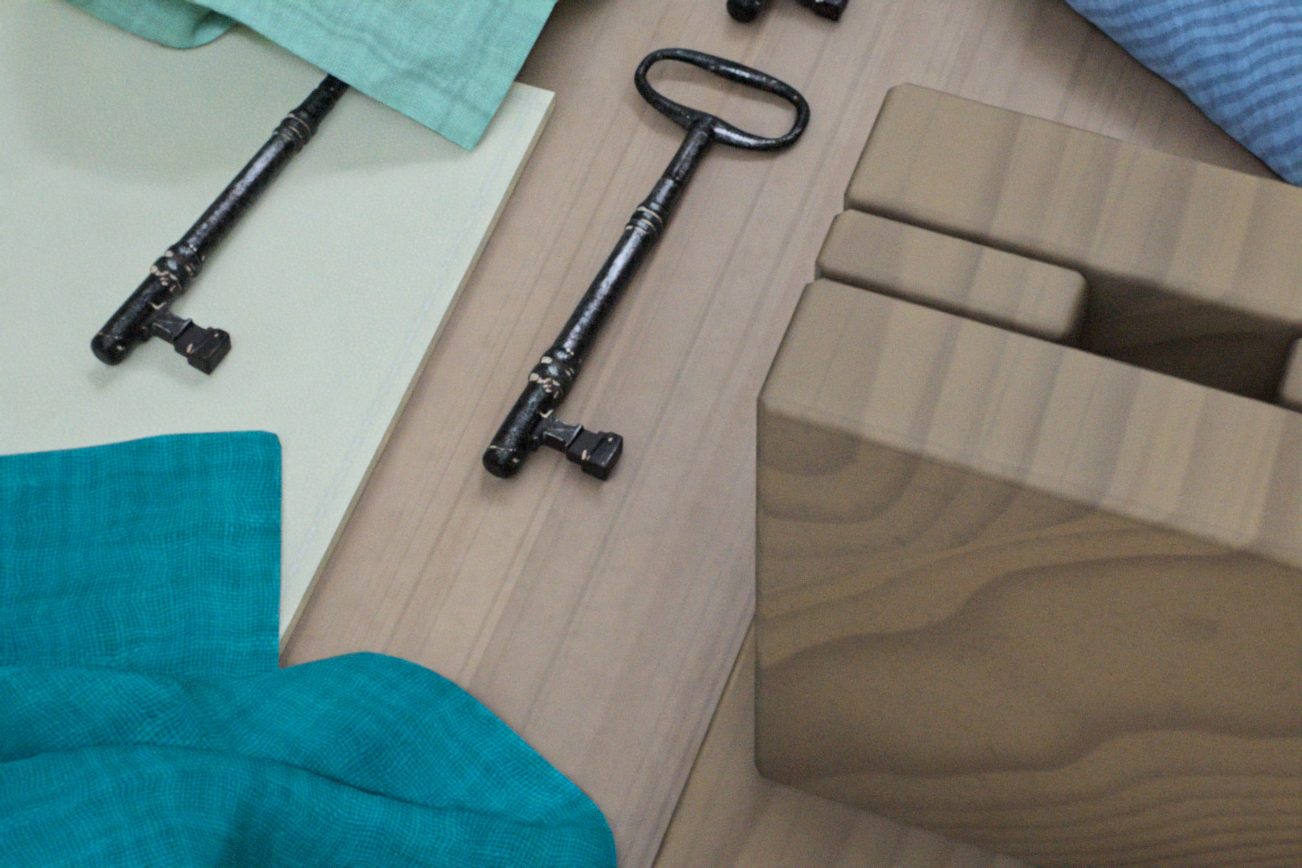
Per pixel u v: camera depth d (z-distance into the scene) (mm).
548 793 507
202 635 519
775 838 482
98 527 532
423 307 560
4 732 485
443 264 565
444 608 529
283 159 574
